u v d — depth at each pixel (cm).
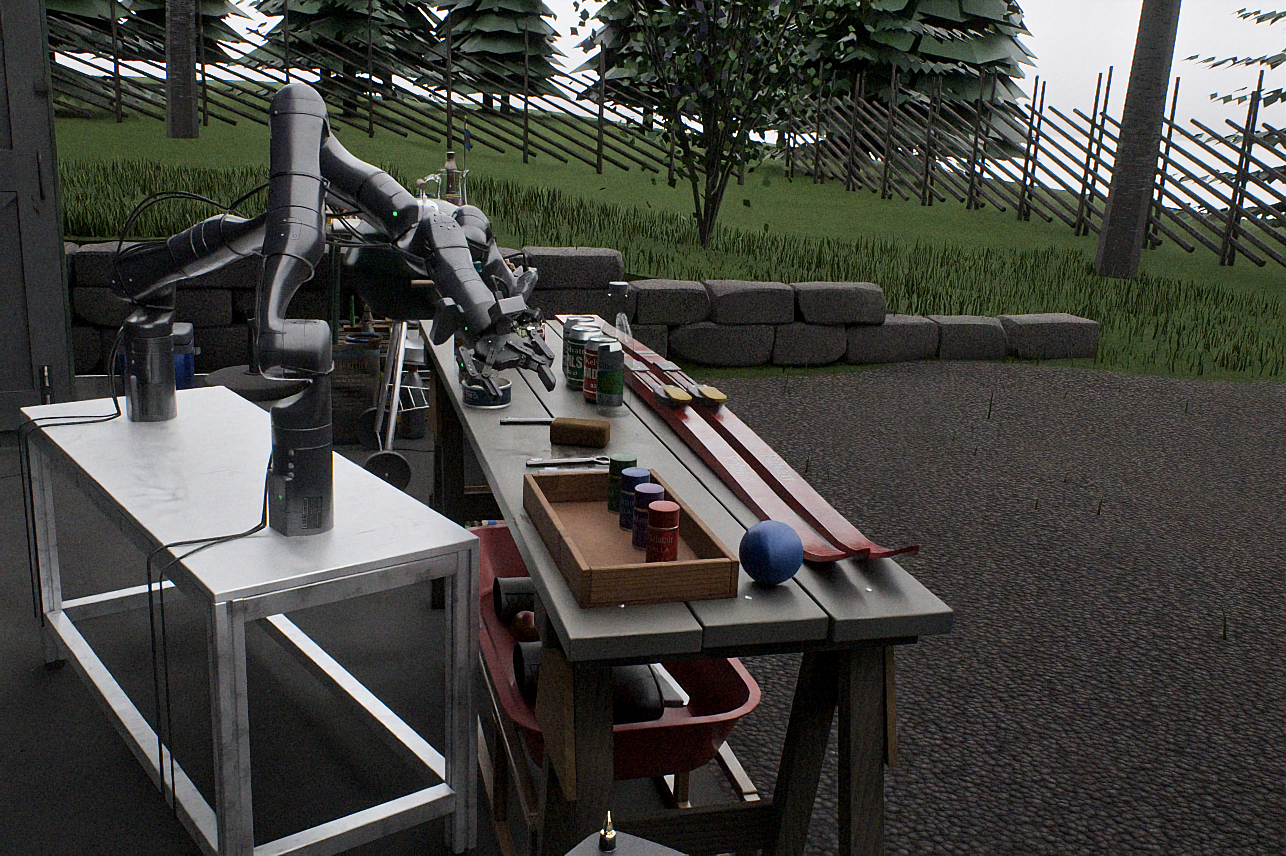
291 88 201.8
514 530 160.0
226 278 520.2
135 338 245.3
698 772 240.7
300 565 181.6
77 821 216.5
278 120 199.6
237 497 208.9
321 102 202.6
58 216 399.1
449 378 233.2
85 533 347.2
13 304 402.5
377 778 233.6
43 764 233.5
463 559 194.9
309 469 190.6
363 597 313.5
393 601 311.9
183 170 884.5
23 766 232.5
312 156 198.5
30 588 310.0
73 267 513.3
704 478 180.9
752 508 167.5
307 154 198.1
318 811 222.5
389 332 500.3
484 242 234.1
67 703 255.7
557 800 159.9
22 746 239.1
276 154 197.9
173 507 202.8
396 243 200.6
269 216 194.6
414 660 281.1
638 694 199.6
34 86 386.8
